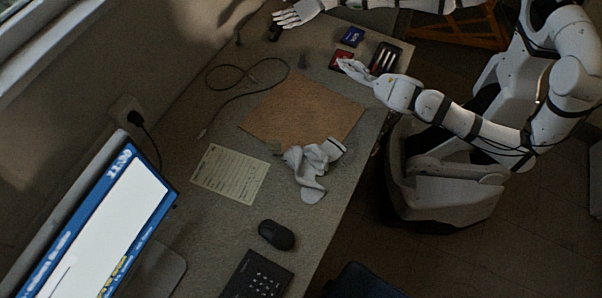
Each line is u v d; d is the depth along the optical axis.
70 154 0.758
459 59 2.271
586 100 0.598
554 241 1.582
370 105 1.101
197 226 0.881
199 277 0.812
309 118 1.063
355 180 0.961
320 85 1.135
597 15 1.297
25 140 0.615
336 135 1.033
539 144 0.718
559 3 0.646
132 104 0.855
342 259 1.555
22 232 0.677
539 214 1.666
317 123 1.054
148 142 1.013
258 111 1.074
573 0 0.607
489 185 1.349
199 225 0.883
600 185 1.610
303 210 0.912
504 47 2.167
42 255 0.454
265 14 1.337
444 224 1.467
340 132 1.039
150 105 0.996
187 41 1.031
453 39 2.278
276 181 0.955
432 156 1.311
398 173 1.436
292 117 1.064
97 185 0.530
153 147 1.004
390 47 1.240
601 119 1.710
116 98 0.843
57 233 0.473
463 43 2.276
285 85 1.132
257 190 0.939
